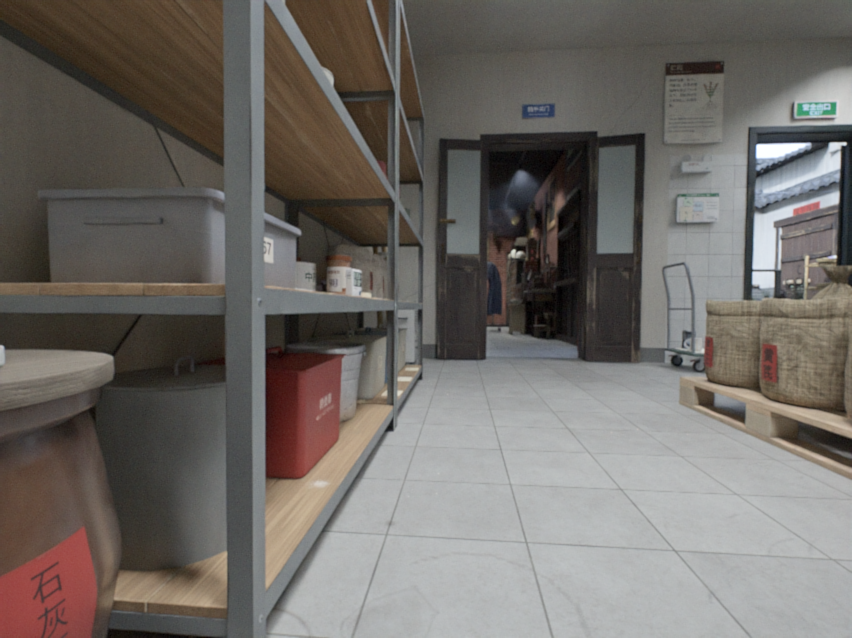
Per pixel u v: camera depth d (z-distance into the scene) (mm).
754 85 3861
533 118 4042
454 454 1457
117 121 898
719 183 3913
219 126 1049
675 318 3982
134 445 636
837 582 787
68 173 788
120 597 584
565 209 6372
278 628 664
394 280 1701
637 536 941
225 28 538
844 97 3798
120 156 907
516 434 1694
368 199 1731
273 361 1100
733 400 2362
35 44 715
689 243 3951
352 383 1497
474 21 3621
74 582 361
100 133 856
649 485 1214
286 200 1737
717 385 2005
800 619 692
